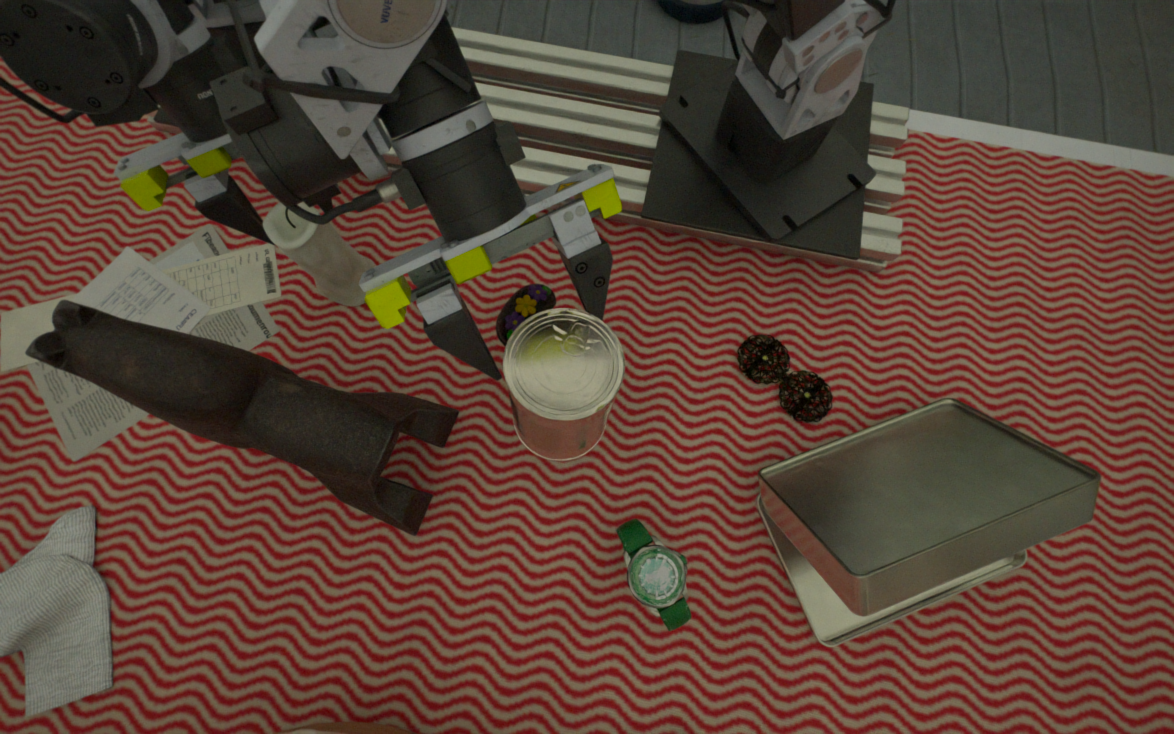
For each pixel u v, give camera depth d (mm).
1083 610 447
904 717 425
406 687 432
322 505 473
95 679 431
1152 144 1461
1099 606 448
